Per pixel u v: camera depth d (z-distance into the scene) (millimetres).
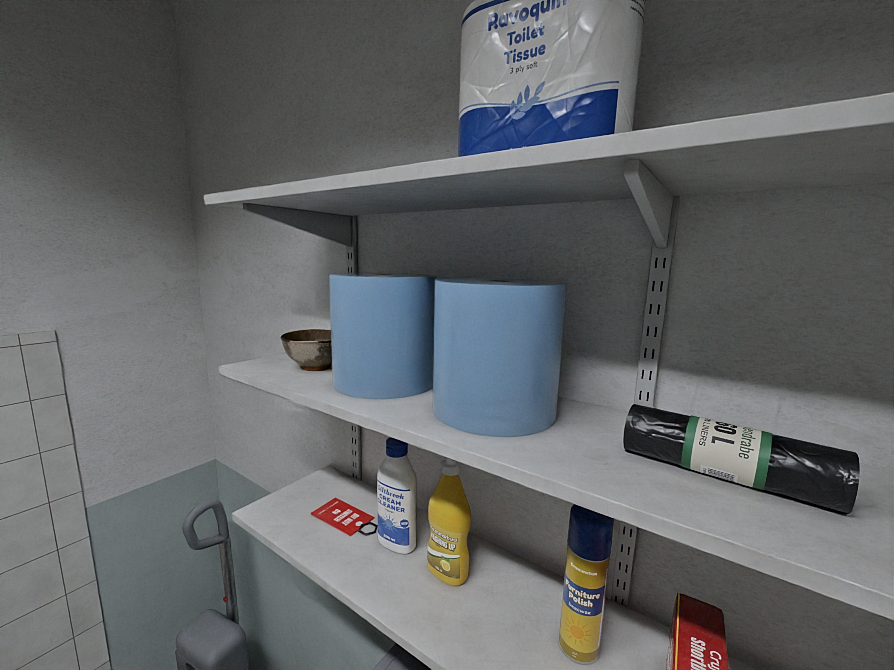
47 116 1033
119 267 1193
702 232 532
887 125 249
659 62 533
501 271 710
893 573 296
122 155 1166
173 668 1473
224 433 1429
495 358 489
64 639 1193
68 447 1144
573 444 492
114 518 1264
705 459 411
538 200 595
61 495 1145
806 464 366
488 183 469
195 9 1152
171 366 1341
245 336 1250
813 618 522
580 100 426
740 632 573
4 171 985
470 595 663
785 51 462
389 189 525
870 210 441
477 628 604
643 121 553
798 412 501
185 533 1169
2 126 973
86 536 1205
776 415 514
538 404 513
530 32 447
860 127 253
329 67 880
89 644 1245
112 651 1306
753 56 478
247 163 1111
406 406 605
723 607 581
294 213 775
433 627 604
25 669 1129
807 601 523
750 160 340
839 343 470
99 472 1217
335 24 852
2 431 1033
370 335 613
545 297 487
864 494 397
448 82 717
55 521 1142
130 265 1215
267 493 1311
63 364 1119
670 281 561
